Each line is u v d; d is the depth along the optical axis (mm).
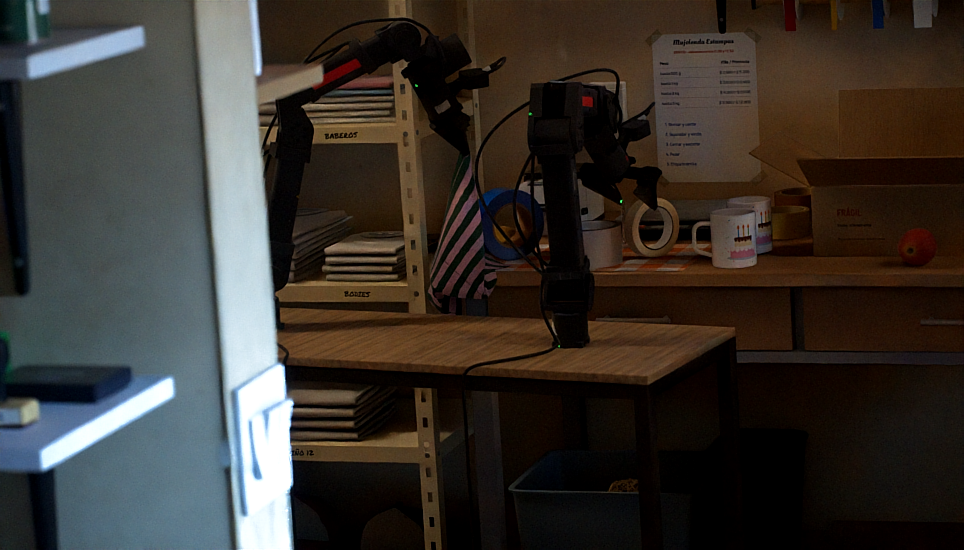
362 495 6043
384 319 5167
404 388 5963
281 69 2766
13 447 2280
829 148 5578
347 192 5915
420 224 5427
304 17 5867
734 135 5630
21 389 2430
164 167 2471
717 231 5049
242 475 2516
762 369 5711
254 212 2556
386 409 5761
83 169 2496
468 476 4738
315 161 5923
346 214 5791
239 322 2524
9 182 2509
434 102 5098
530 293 5171
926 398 5618
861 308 4984
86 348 2531
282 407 2565
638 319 5081
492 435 5248
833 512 5725
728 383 4910
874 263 5019
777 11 5556
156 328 2505
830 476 5712
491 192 5244
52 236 2519
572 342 4823
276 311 5117
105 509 2558
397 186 5877
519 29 5727
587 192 5517
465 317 5139
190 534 2536
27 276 2530
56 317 2534
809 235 5329
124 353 2520
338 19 5844
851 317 4993
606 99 4974
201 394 2505
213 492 2521
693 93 5639
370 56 5055
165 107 2460
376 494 6032
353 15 5832
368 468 6026
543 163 4757
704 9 5600
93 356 2530
